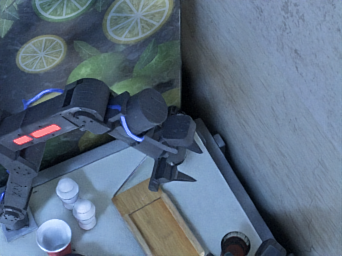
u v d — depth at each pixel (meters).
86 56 1.396
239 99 1.549
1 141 1.175
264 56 1.312
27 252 1.533
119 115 1.044
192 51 1.741
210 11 1.495
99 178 1.636
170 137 1.068
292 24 1.144
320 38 1.071
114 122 1.070
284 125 1.357
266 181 1.602
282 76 1.269
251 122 1.535
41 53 1.322
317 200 1.352
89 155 1.670
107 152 1.674
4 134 1.164
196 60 1.739
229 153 1.796
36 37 1.278
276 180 1.533
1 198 1.486
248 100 1.495
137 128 1.054
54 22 1.268
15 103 1.410
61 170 1.647
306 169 1.342
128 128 1.060
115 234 1.557
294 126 1.311
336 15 0.997
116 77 1.506
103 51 1.409
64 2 1.238
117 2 1.307
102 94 1.054
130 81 1.545
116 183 1.629
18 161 1.198
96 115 1.042
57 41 1.316
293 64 1.203
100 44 1.386
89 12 1.292
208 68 1.672
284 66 1.243
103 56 1.423
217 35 1.515
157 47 1.488
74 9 1.266
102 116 1.046
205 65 1.685
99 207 1.594
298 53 1.167
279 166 1.479
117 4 1.311
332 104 1.124
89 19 1.308
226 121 1.708
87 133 1.637
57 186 1.543
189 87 1.904
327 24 1.033
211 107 1.782
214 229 1.563
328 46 1.057
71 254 1.442
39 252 1.533
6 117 1.209
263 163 1.571
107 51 1.415
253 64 1.382
